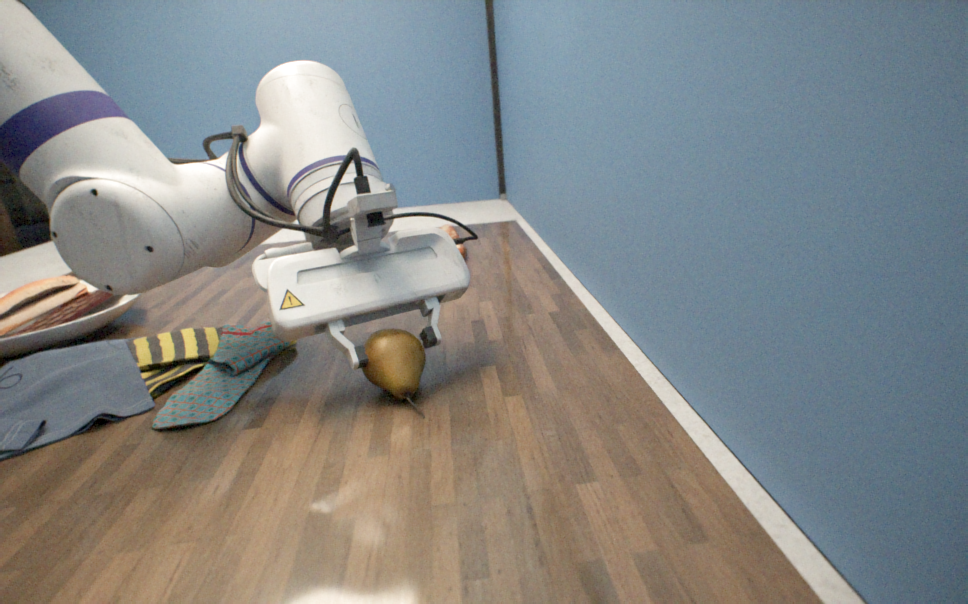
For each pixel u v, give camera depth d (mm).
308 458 438
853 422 278
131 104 1448
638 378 529
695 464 398
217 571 332
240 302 847
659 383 518
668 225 483
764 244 339
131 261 434
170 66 1431
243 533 362
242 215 535
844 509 292
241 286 934
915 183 226
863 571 283
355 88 1510
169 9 1389
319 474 417
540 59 942
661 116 471
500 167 1624
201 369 617
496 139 1590
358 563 330
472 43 1513
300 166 527
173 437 482
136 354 621
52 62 433
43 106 419
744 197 356
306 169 524
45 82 423
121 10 1377
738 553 318
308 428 482
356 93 1515
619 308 653
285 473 421
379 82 1514
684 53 416
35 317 766
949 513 228
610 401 491
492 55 1517
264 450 453
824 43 269
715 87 376
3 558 358
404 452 438
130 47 1405
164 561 343
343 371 588
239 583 322
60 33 1376
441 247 568
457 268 566
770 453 358
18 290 761
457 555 331
